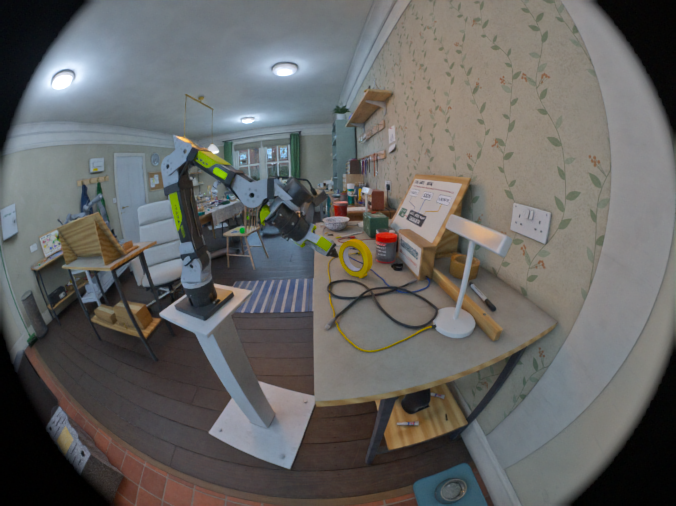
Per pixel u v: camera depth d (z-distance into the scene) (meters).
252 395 0.641
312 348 1.292
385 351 0.358
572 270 0.291
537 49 0.210
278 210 0.449
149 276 1.074
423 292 0.547
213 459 0.463
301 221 0.490
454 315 0.401
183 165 0.413
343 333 0.414
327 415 0.813
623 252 0.135
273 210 0.450
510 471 0.226
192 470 0.356
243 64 1.779
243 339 1.335
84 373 0.473
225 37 1.148
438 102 0.804
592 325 0.200
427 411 0.619
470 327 0.371
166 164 0.376
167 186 0.390
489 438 0.422
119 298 1.549
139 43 0.610
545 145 0.334
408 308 0.484
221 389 0.892
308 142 5.625
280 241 3.571
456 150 0.760
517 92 0.364
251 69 1.954
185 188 0.422
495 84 0.437
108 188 2.059
